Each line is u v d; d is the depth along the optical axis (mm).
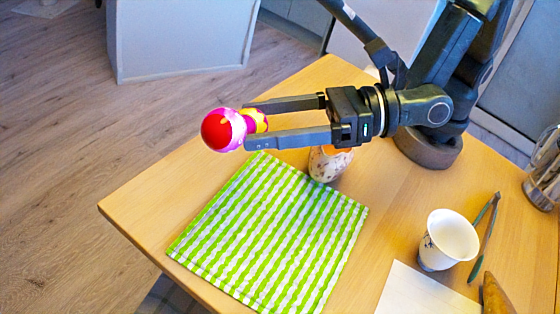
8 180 1258
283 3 2458
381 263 522
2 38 1899
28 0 2280
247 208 533
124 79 1828
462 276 536
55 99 1640
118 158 1492
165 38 1798
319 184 600
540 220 684
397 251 544
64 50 1938
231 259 468
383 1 2058
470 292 517
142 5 1600
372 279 499
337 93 458
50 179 1325
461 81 625
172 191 526
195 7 1759
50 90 1675
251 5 1919
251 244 492
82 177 1376
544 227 671
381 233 563
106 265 1157
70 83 1748
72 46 1982
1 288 969
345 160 563
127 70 1809
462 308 493
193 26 1833
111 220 473
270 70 2254
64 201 1278
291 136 408
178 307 683
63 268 1099
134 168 1478
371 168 665
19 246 1095
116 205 484
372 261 521
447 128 656
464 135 835
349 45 2333
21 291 991
